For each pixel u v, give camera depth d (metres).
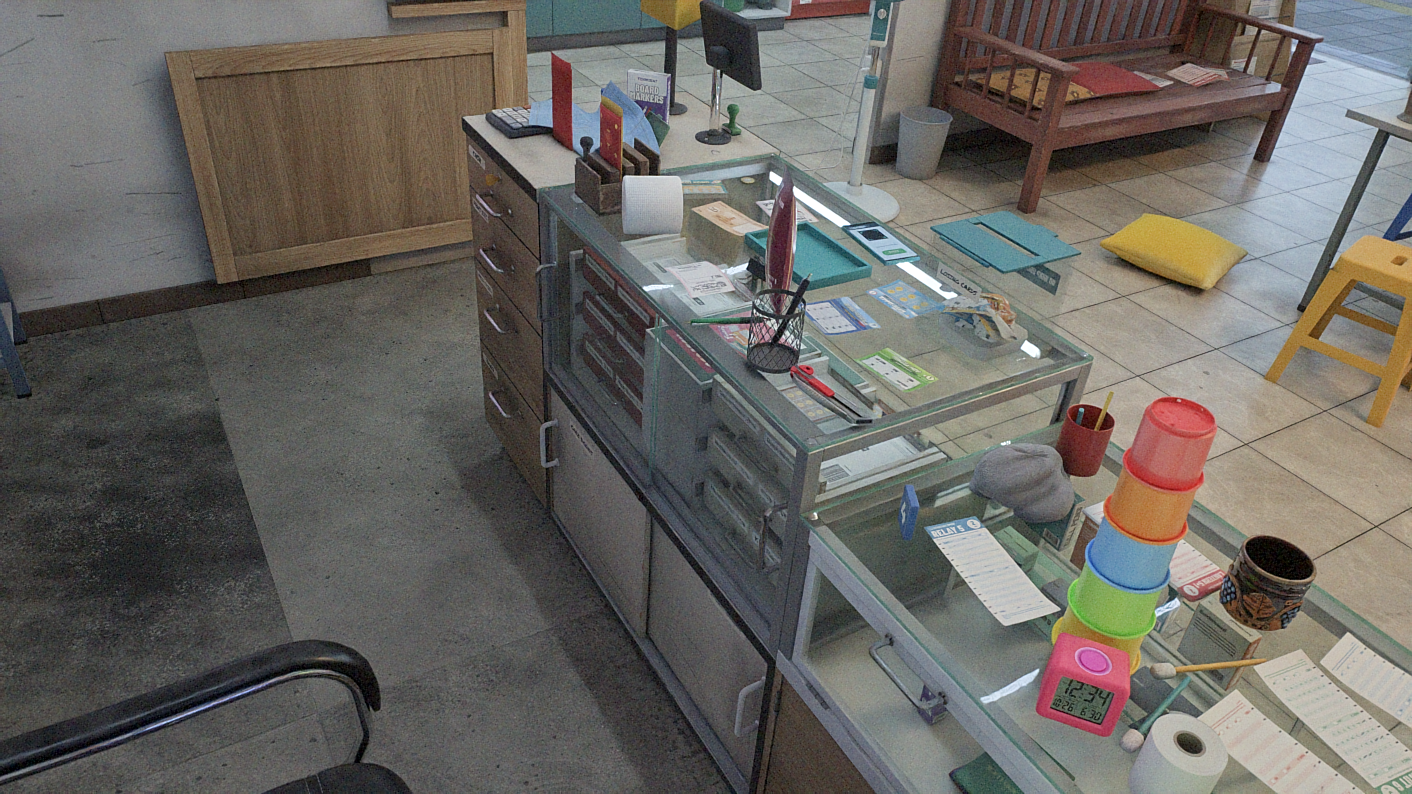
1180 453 0.999
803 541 1.378
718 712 1.848
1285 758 1.094
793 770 1.579
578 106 2.328
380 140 3.156
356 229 3.265
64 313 2.998
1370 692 1.180
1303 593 1.204
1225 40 5.164
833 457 1.346
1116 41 4.983
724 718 1.830
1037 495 1.391
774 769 1.639
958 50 4.449
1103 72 4.610
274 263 3.175
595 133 2.174
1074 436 1.455
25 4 2.579
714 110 2.173
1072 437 1.458
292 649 1.272
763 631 1.581
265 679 1.245
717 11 2.087
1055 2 4.631
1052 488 1.398
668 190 1.738
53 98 2.715
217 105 2.866
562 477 2.248
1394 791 1.069
